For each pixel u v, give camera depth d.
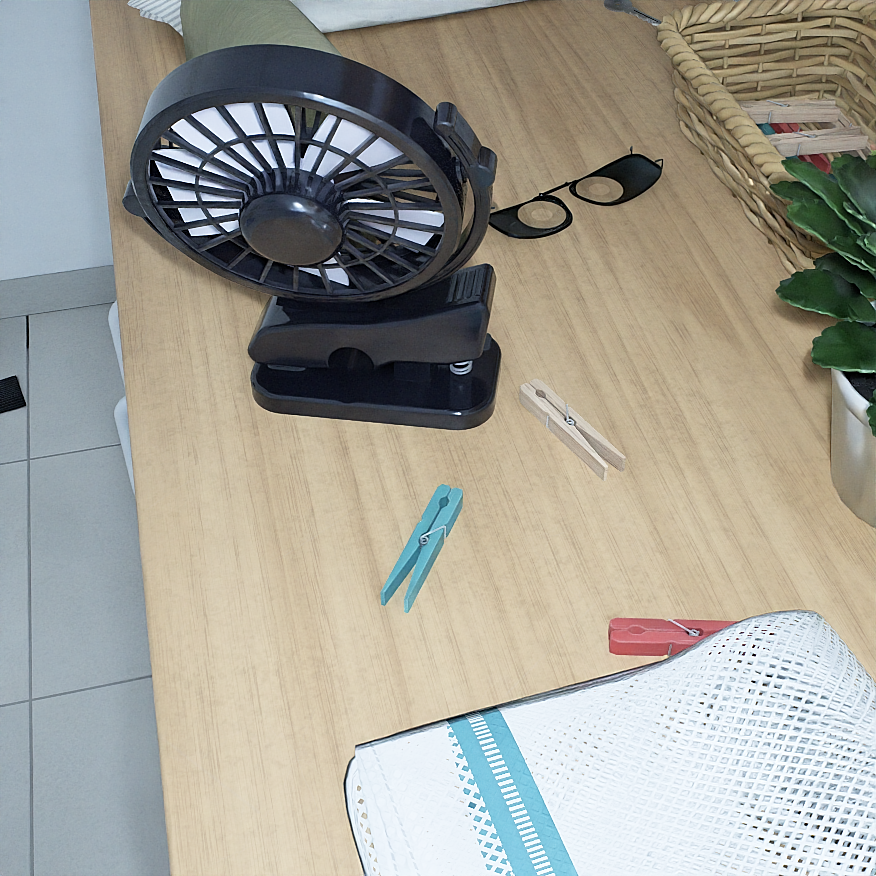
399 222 0.548
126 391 0.658
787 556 0.573
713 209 0.780
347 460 0.619
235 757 0.497
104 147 0.836
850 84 0.856
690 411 0.644
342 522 0.589
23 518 1.805
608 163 0.819
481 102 0.878
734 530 0.585
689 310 0.706
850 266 0.579
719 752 0.493
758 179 0.729
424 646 0.536
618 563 0.570
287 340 0.629
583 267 0.736
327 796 0.484
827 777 0.482
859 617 0.547
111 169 0.815
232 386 0.659
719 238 0.757
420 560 0.559
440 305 0.607
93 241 2.086
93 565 1.740
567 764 0.485
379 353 0.626
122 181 0.804
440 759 0.488
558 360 0.674
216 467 0.615
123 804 1.473
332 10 0.940
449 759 0.488
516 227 0.763
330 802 0.483
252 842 0.471
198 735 0.504
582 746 0.489
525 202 0.783
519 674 0.526
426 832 0.469
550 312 0.705
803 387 0.658
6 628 1.661
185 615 0.549
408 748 0.494
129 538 1.777
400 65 0.918
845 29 0.848
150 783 1.493
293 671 0.527
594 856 0.461
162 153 0.551
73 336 2.107
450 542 0.579
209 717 0.511
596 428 0.635
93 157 1.981
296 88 0.482
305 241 0.536
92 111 1.928
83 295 2.147
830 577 0.564
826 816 0.450
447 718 0.508
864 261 0.499
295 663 0.530
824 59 0.862
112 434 1.933
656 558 0.572
